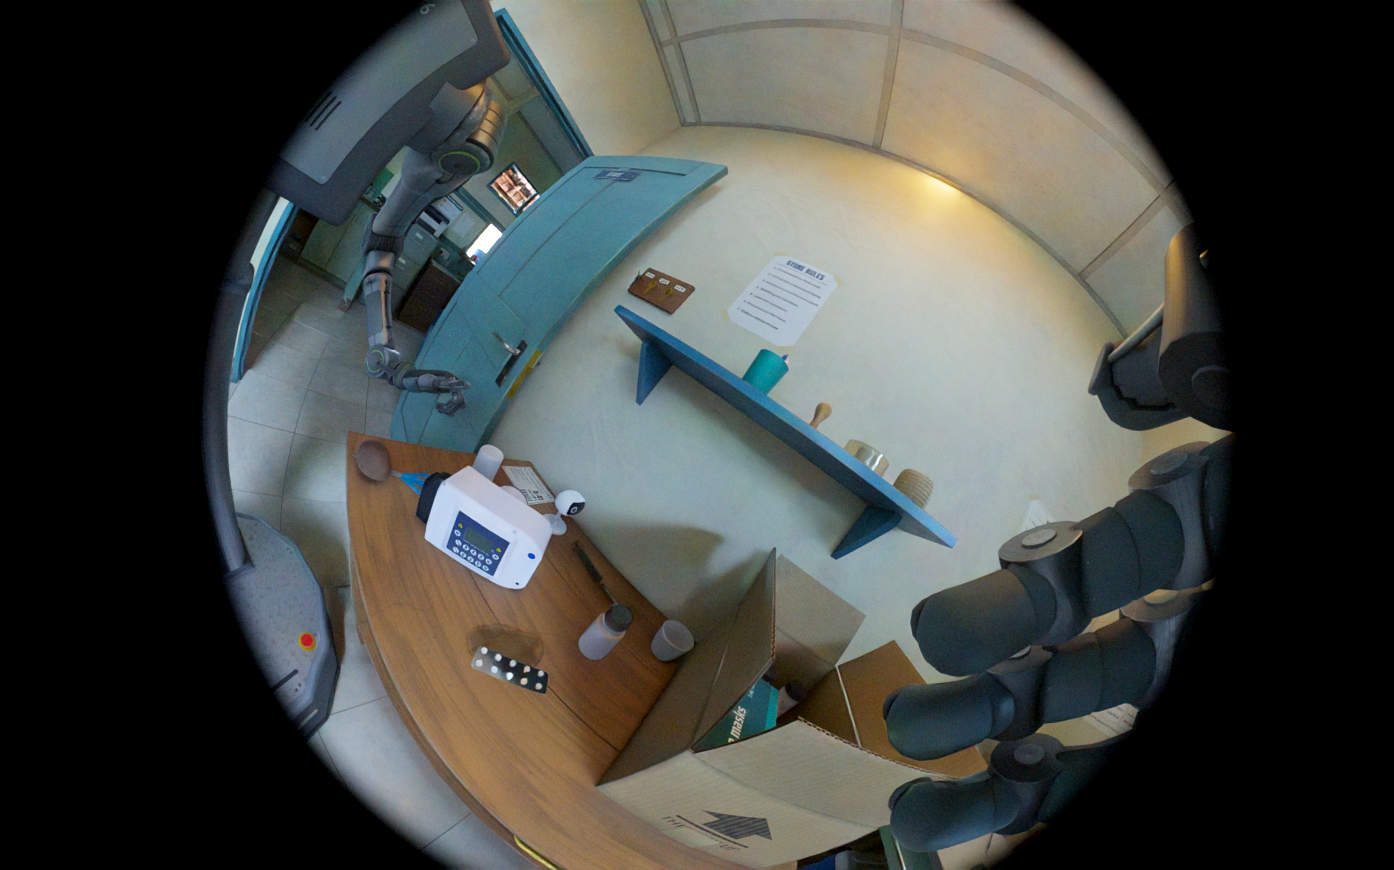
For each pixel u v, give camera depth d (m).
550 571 0.394
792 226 0.678
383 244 0.202
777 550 0.502
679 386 0.626
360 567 0.108
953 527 0.426
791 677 0.357
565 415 0.683
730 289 0.662
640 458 0.606
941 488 0.452
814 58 0.407
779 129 0.866
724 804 0.084
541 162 1.921
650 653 0.371
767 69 0.548
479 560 0.260
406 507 0.231
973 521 0.416
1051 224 0.361
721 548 0.525
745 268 0.669
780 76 0.566
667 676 0.339
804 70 0.488
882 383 0.529
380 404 0.823
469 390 0.678
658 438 0.607
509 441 0.717
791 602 0.417
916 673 0.229
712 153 0.895
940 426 0.480
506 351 0.659
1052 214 0.327
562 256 0.713
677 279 0.687
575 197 0.807
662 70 0.670
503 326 0.688
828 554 0.479
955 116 0.329
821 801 0.067
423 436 0.708
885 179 0.670
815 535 0.493
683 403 0.614
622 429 0.633
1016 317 0.468
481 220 1.875
